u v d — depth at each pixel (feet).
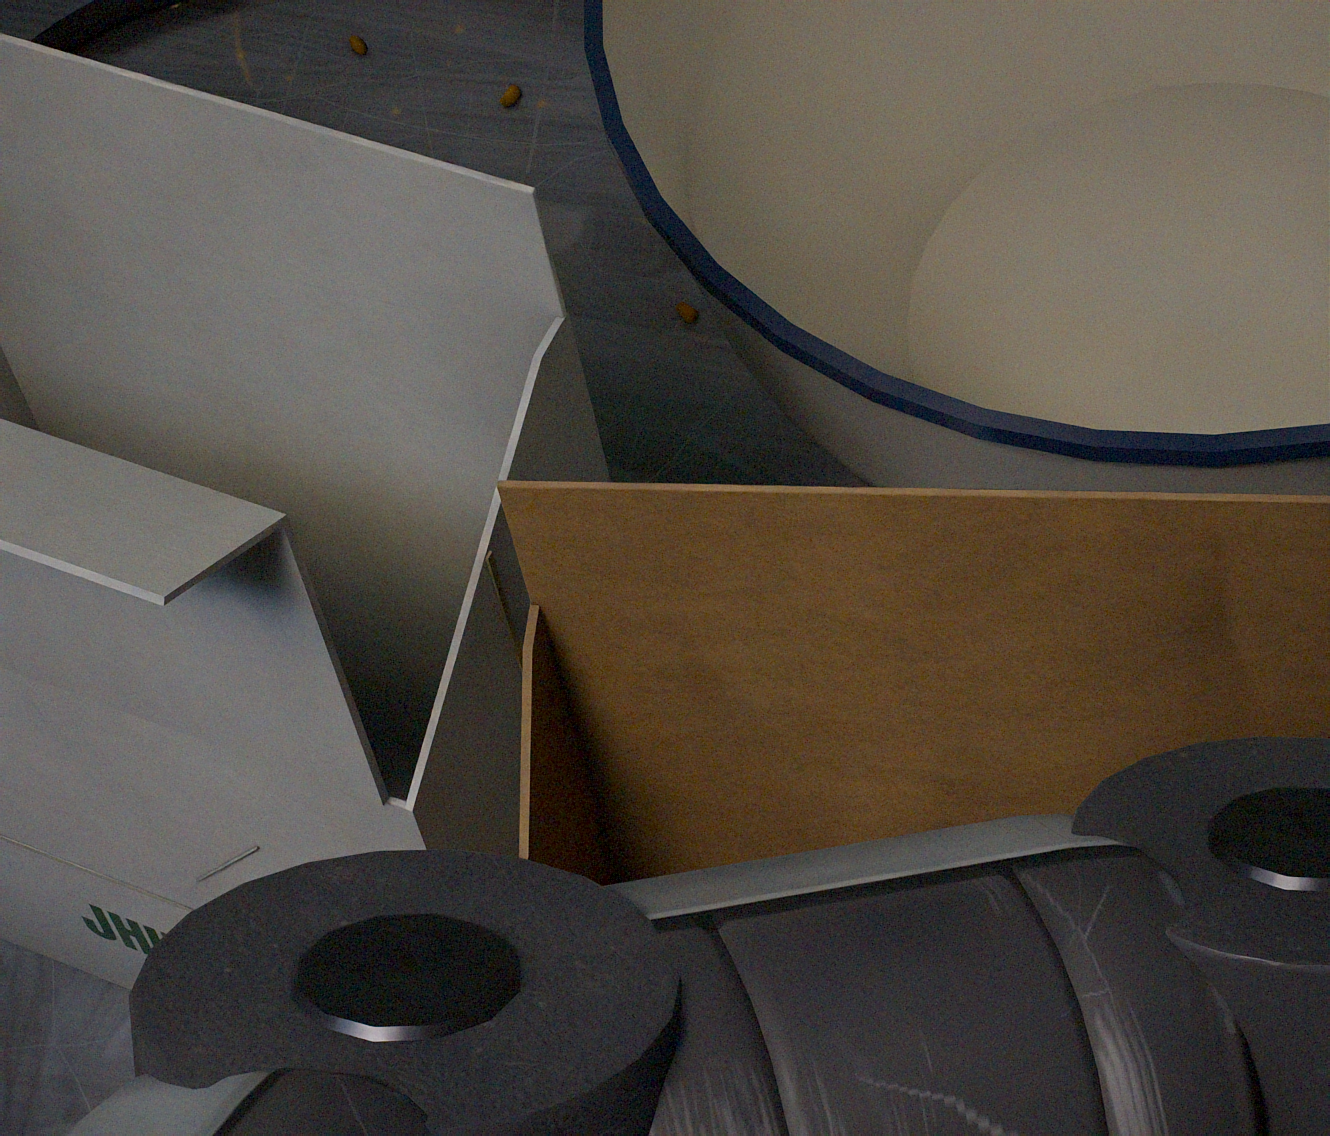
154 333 1.800
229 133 1.614
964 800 1.622
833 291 2.110
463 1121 0.475
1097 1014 0.513
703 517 1.462
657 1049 0.493
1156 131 2.208
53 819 1.846
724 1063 0.499
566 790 1.598
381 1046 0.491
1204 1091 0.512
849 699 1.563
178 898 1.857
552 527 1.482
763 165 2.098
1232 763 0.564
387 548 1.876
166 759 1.711
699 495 1.449
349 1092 0.476
